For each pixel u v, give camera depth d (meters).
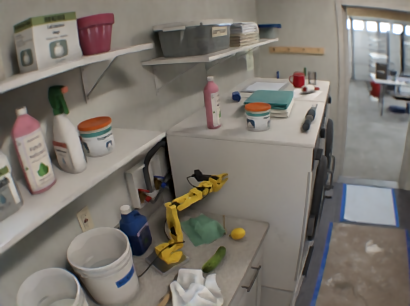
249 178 1.397
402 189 2.918
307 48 2.870
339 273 2.041
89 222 1.179
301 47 2.895
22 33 0.660
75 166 0.858
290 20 2.841
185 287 1.055
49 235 0.991
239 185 1.438
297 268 1.487
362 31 7.789
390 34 7.363
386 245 2.188
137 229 1.227
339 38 2.670
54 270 0.881
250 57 2.870
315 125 1.386
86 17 0.793
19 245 0.861
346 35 2.756
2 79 0.647
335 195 3.068
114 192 1.326
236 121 1.540
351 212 2.736
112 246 1.133
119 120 1.316
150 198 1.422
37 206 0.704
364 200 2.879
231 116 1.624
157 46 1.506
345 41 2.788
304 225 1.363
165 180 1.710
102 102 1.206
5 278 0.789
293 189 1.315
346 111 3.095
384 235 2.314
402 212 2.547
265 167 1.336
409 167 2.808
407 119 4.985
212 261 1.152
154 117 1.557
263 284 1.649
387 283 1.797
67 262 1.072
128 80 1.339
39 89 0.911
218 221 1.472
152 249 1.313
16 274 0.836
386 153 3.799
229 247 1.283
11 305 0.793
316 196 1.422
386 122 4.933
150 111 1.520
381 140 4.227
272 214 1.420
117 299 0.978
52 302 0.903
